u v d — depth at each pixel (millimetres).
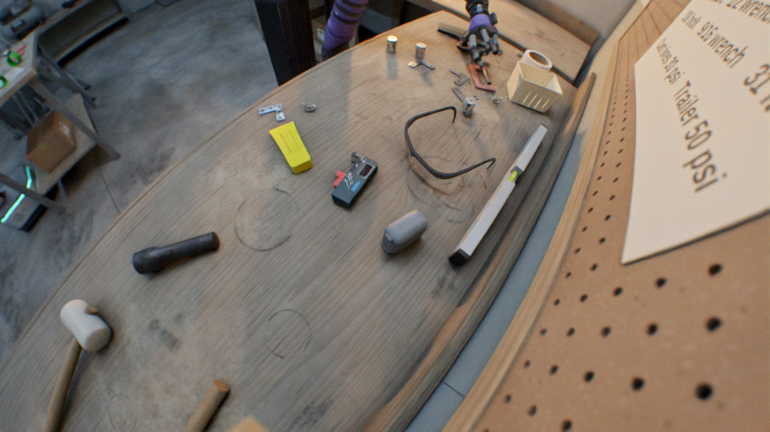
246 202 427
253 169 455
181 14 2190
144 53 1832
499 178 519
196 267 370
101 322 276
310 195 448
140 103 1553
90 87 1589
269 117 509
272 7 616
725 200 64
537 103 653
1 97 479
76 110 1212
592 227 169
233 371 320
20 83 539
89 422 230
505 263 347
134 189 1270
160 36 1970
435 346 341
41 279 923
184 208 405
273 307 367
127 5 2072
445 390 255
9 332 729
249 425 57
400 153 509
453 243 447
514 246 359
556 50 862
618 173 175
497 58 731
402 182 482
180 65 1771
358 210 448
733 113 71
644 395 59
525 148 505
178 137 1460
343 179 443
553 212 344
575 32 992
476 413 134
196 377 306
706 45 110
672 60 159
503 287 333
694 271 68
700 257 68
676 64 149
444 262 431
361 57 631
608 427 63
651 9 321
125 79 1658
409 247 434
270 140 485
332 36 676
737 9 77
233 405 300
